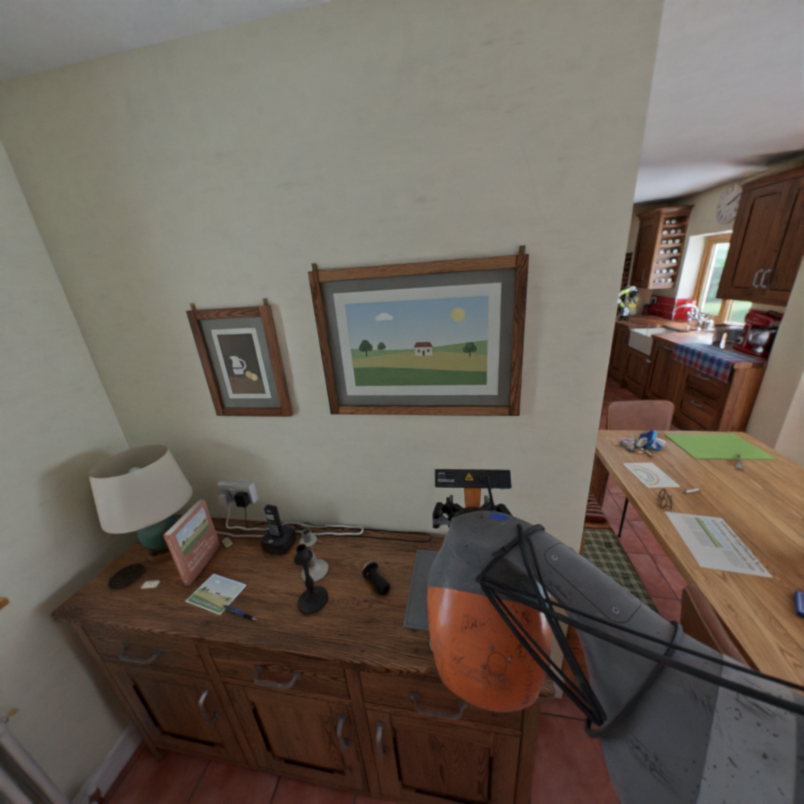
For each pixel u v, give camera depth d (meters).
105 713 1.282
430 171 0.833
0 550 0.994
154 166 0.947
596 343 0.911
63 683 1.149
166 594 1.066
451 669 0.297
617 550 1.564
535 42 0.714
